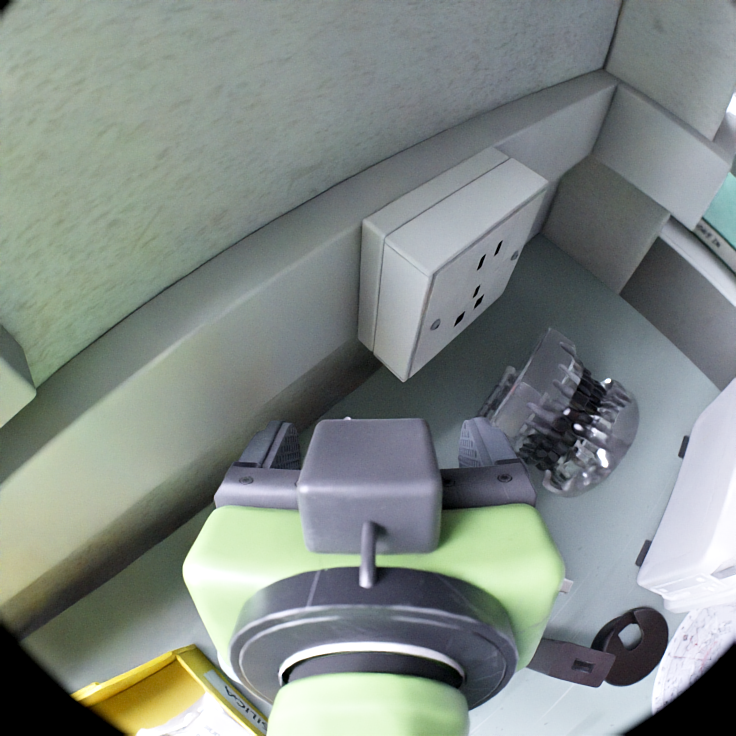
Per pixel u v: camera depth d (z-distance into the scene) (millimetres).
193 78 100
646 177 317
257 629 71
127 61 82
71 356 127
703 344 558
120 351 130
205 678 163
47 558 137
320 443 107
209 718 143
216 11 89
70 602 228
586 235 437
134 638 188
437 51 162
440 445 282
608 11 242
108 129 91
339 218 167
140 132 100
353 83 146
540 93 248
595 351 329
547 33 209
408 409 296
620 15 256
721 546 147
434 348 218
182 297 143
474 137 207
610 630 187
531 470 274
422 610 68
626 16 251
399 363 211
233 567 87
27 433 109
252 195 150
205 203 136
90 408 118
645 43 255
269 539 98
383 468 95
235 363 165
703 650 174
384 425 116
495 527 100
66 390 120
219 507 117
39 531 124
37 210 88
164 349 132
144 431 146
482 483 122
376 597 70
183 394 151
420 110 185
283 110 133
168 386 142
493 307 347
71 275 110
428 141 201
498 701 181
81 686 153
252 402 196
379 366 378
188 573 86
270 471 132
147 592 209
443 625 69
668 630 178
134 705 154
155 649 187
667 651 183
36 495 113
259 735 141
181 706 162
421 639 70
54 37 61
